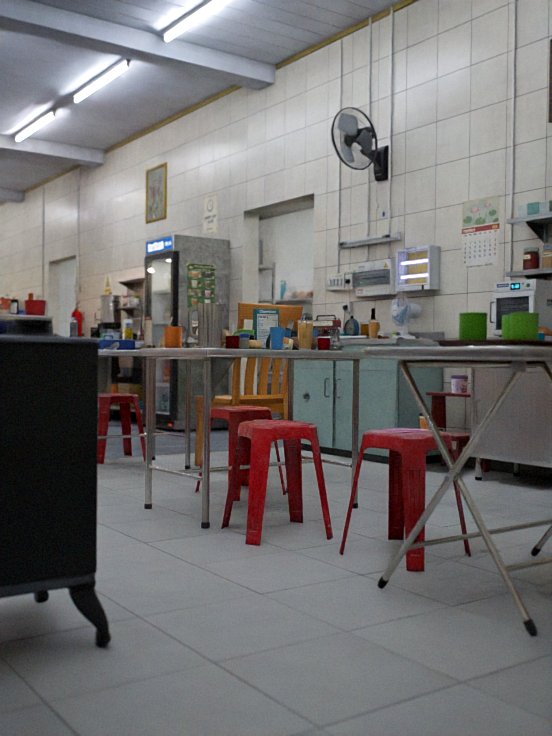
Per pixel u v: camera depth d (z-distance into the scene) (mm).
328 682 1794
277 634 2101
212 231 8192
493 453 4717
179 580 2596
